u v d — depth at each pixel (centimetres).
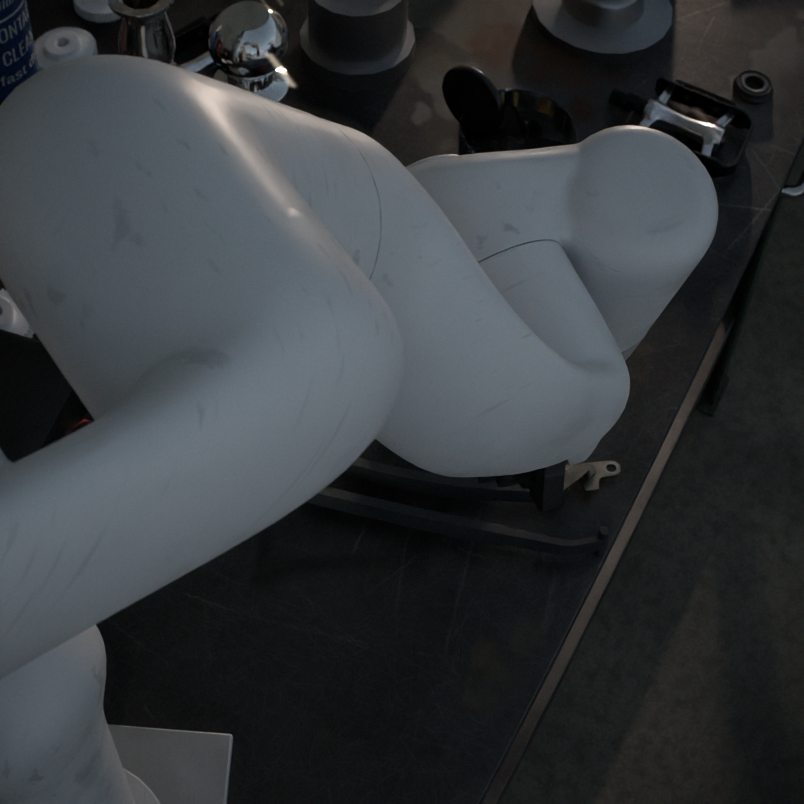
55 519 37.4
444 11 133.4
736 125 126.4
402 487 106.2
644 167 69.3
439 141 124.8
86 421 99.8
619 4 129.0
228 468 40.3
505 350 58.2
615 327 74.0
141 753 95.1
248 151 44.4
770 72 130.6
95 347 42.2
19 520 36.9
